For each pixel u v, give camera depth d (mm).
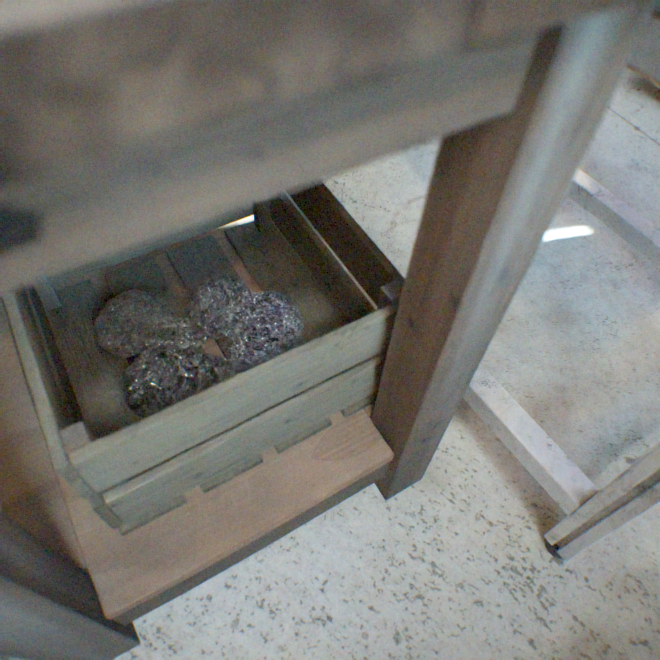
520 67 266
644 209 1155
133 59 125
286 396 546
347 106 227
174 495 577
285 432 611
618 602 699
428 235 409
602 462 816
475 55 244
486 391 723
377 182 1172
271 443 612
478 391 722
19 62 112
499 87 269
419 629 676
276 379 509
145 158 196
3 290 204
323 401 604
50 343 634
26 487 612
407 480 745
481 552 734
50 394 489
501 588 708
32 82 117
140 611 594
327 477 634
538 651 664
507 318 969
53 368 591
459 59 241
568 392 885
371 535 742
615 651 665
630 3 203
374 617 682
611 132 1315
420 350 494
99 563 569
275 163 229
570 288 1016
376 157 259
